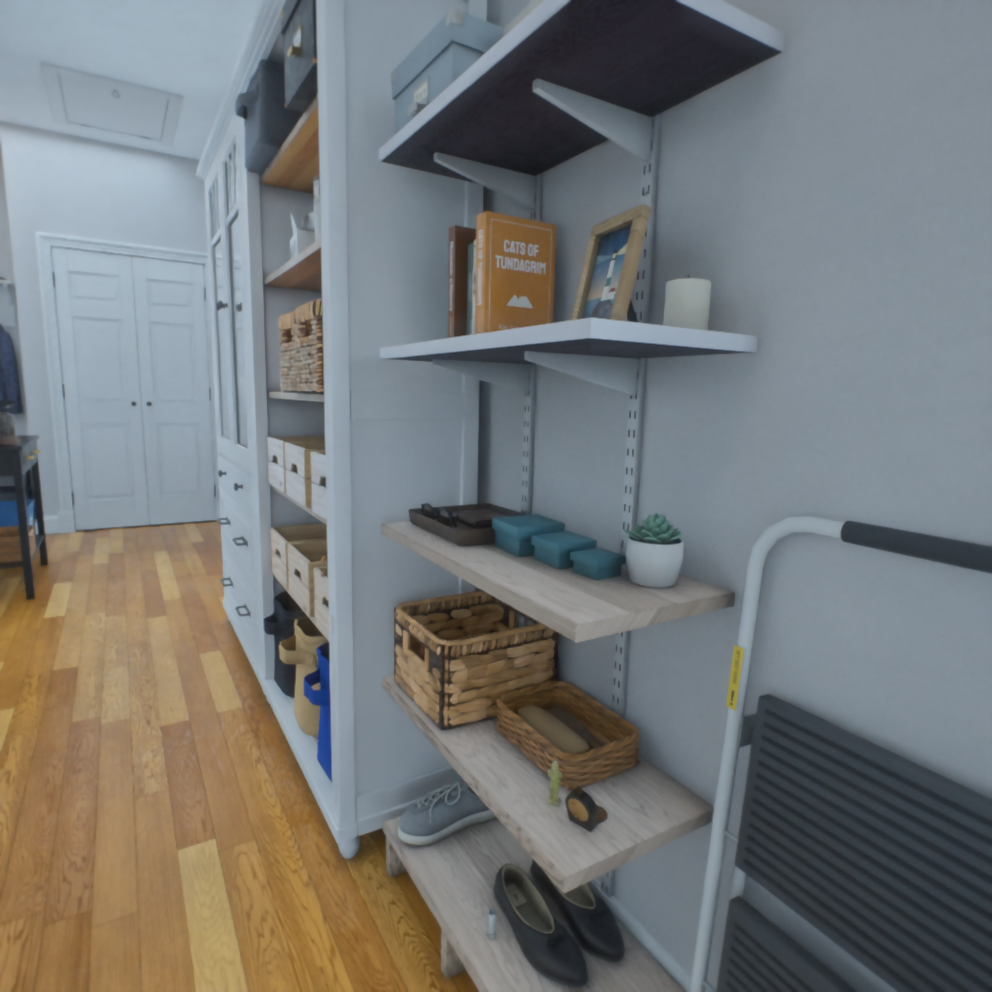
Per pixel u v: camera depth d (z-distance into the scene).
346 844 1.447
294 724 1.852
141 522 4.859
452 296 1.207
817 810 0.762
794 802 0.789
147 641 2.676
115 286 4.551
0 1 2.803
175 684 2.295
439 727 1.147
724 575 0.921
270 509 2.051
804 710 0.824
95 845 1.482
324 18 1.150
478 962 1.062
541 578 0.933
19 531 3.094
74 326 4.462
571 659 1.258
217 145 2.248
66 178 4.304
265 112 1.622
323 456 1.452
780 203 0.808
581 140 1.059
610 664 1.156
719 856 0.895
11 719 2.028
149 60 3.278
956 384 0.651
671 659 1.023
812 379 0.785
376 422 1.329
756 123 0.830
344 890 1.367
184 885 1.369
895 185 0.689
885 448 0.716
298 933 1.256
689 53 0.785
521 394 1.353
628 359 1.015
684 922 1.035
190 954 1.203
